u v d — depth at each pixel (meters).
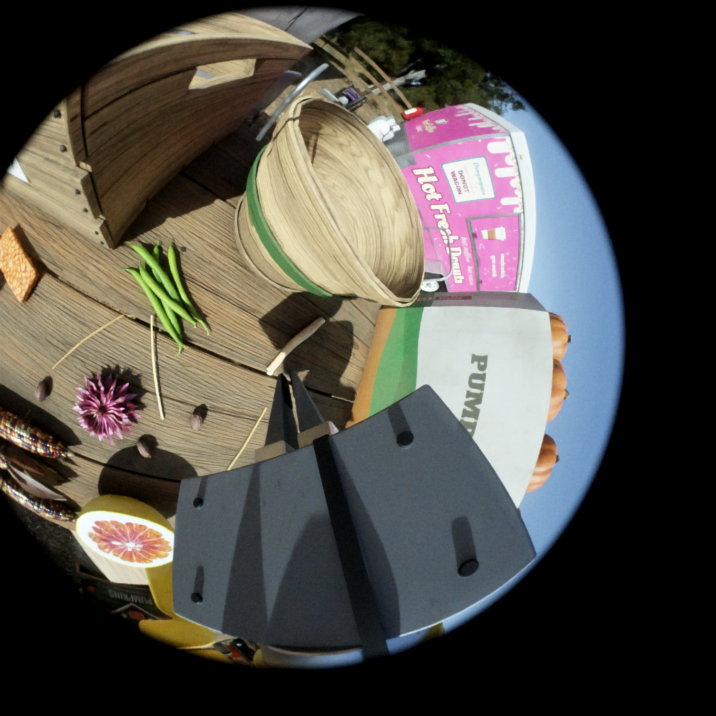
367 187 0.255
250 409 0.290
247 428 0.287
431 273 2.599
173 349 0.218
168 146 0.107
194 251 0.224
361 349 0.466
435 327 0.372
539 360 0.167
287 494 0.060
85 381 0.143
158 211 0.184
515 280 1.730
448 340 0.339
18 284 0.058
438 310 0.377
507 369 0.221
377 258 0.290
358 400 0.456
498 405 0.214
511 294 0.299
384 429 0.064
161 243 0.195
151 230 0.184
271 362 0.310
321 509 0.050
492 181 0.886
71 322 0.130
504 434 0.184
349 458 0.062
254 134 0.247
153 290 0.186
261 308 0.294
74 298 0.130
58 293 0.113
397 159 1.353
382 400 0.409
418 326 0.406
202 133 0.141
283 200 0.128
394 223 0.266
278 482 0.065
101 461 0.143
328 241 0.122
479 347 0.280
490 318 0.274
